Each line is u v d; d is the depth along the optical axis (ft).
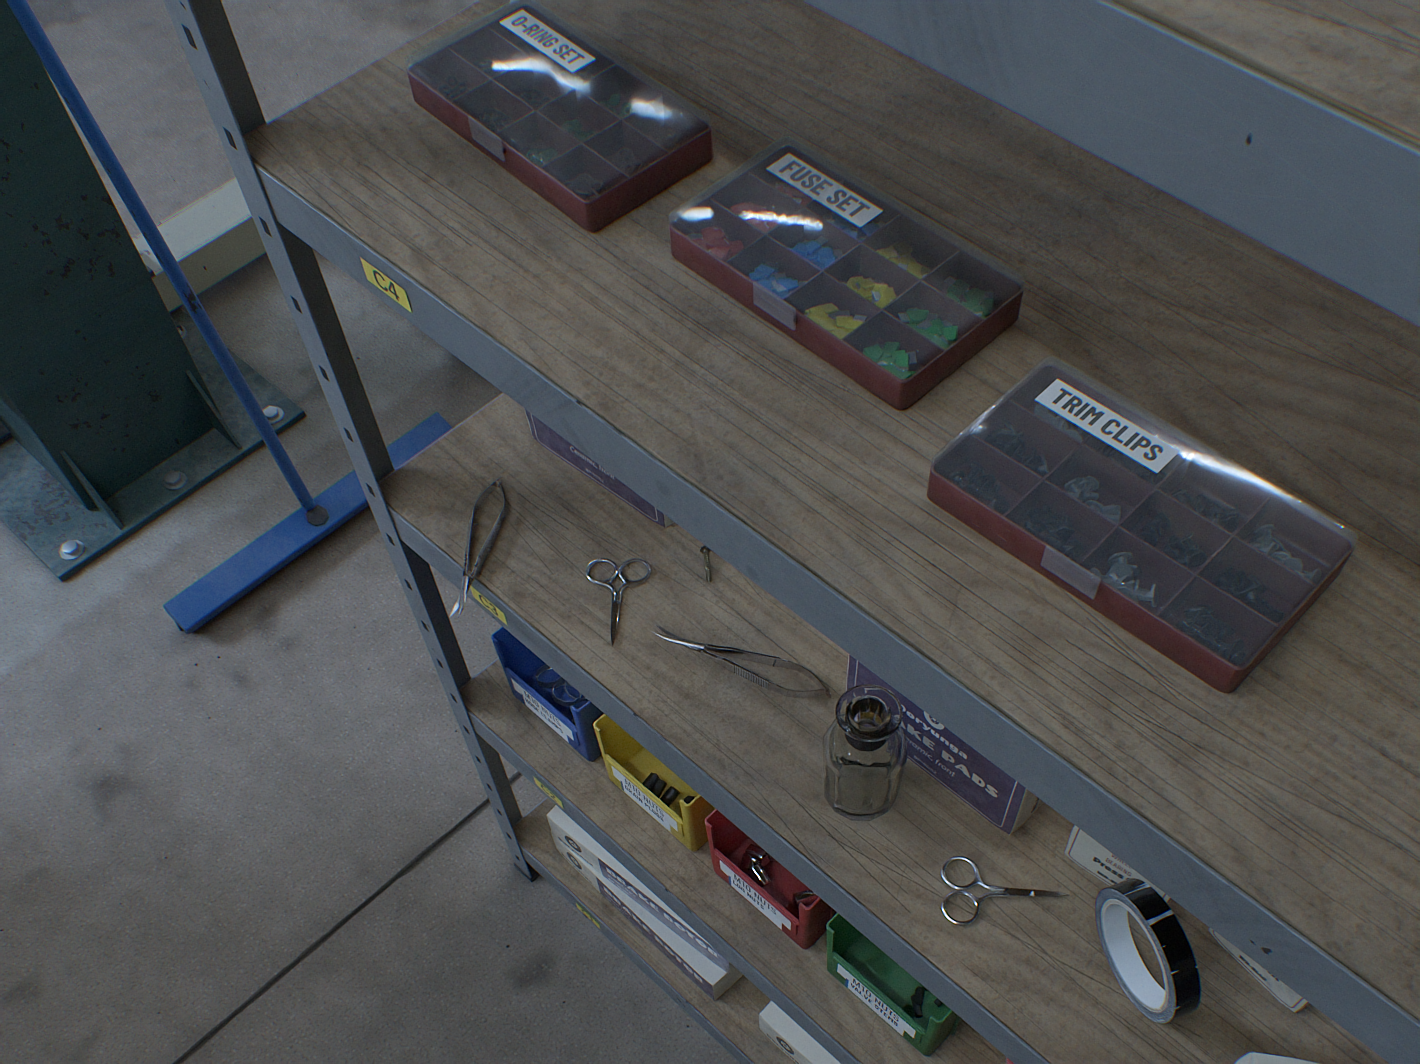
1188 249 2.924
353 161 3.166
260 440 8.243
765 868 4.951
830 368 2.785
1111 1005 3.380
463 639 7.520
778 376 2.779
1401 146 1.200
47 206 6.696
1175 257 2.913
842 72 3.270
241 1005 6.504
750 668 3.914
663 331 2.855
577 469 4.303
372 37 10.326
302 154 3.185
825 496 2.618
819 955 4.791
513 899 6.728
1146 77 1.337
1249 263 2.897
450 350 3.064
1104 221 2.977
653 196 3.063
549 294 2.922
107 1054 6.402
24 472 8.175
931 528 2.570
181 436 8.157
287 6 10.565
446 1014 6.443
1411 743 2.306
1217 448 2.644
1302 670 2.385
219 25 3.030
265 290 8.973
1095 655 2.416
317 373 3.853
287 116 3.258
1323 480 2.596
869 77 3.257
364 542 7.885
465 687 5.403
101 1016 6.497
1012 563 2.523
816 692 3.837
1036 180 3.052
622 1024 6.389
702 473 2.657
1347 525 2.540
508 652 5.167
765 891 4.675
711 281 2.906
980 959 3.452
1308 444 2.641
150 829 6.993
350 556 7.837
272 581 7.766
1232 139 1.314
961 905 3.527
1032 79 1.436
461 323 2.921
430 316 3.018
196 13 2.975
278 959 6.612
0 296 6.804
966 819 3.650
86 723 7.329
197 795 7.083
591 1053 6.325
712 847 4.750
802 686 3.878
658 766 5.179
